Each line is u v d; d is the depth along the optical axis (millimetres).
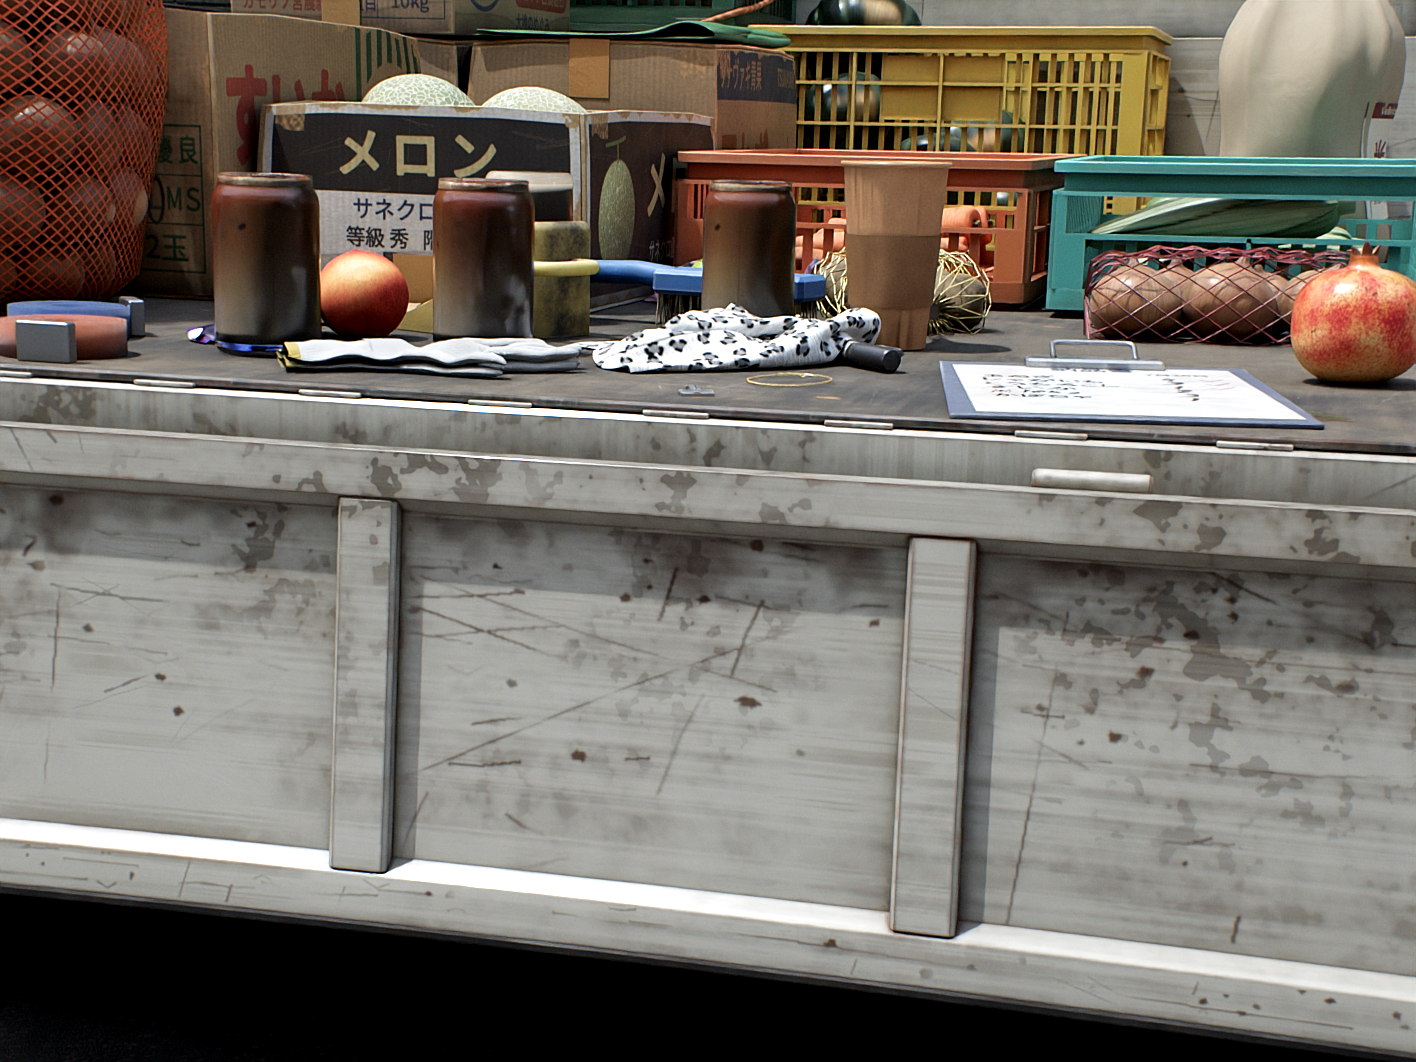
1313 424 1395
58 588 1506
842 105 3086
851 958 1381
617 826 1425
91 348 1615
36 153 1842
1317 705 1308
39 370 1566
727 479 1369
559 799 1433
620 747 1419
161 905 1496
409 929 1453
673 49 2548
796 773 1391
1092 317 1960
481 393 1488
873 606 1368
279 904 1476
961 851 1370
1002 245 2235
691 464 1452
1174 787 1334
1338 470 1351
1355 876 1313
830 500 1354
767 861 1402
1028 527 1326
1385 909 1311
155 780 1504
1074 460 1389
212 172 2112
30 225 1877
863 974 1381
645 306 2217
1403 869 1306
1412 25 3152
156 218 2133
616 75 2569
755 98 2706
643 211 2256
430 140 2108
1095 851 1349
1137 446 1379
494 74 2609
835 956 1384
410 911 1453
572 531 1411
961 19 3303
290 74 2247
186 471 1460
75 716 1513
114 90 1964
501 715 1437
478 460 1408
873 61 3173
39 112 1836
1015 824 1360
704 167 2309
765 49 2741
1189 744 1329
